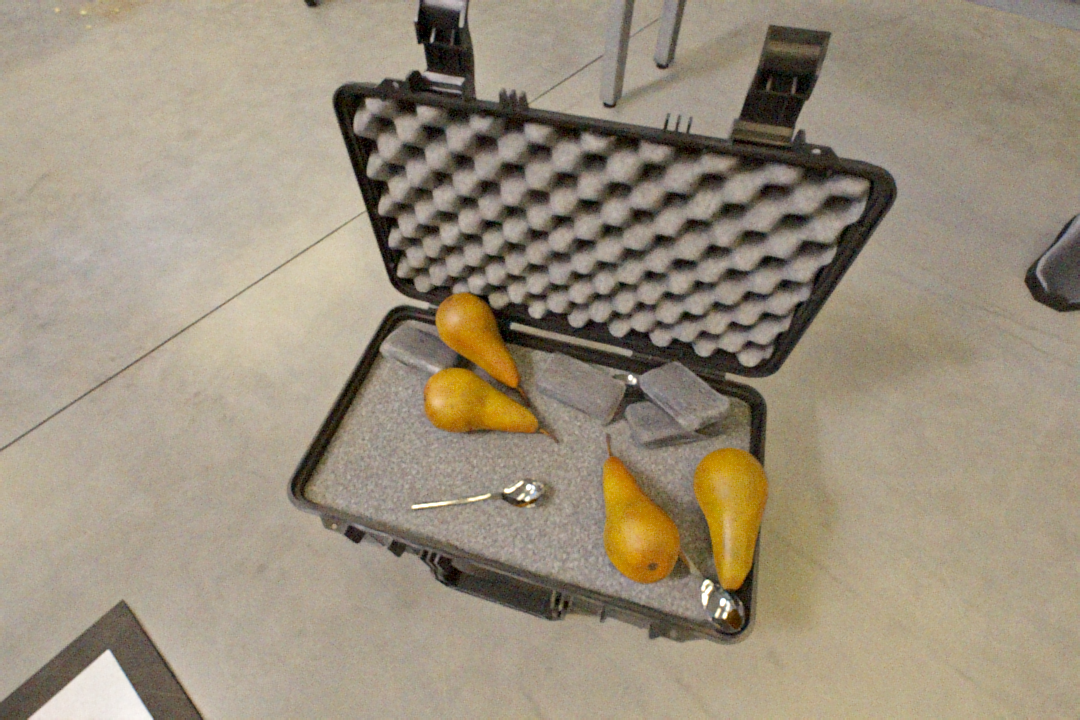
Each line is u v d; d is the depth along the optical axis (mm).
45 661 613
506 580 614
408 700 588
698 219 489
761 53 390
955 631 622
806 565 665
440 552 536
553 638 622
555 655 612
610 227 552
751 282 538
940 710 579
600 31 1456
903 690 590
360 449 620
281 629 629
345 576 662
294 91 1297
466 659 610
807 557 670
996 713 577
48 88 1315
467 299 623
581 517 572
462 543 558
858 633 622
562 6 1543
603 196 508
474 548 555
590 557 549
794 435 766
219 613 640
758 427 619
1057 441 757
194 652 617
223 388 819
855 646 614
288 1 1577
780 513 702
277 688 596
